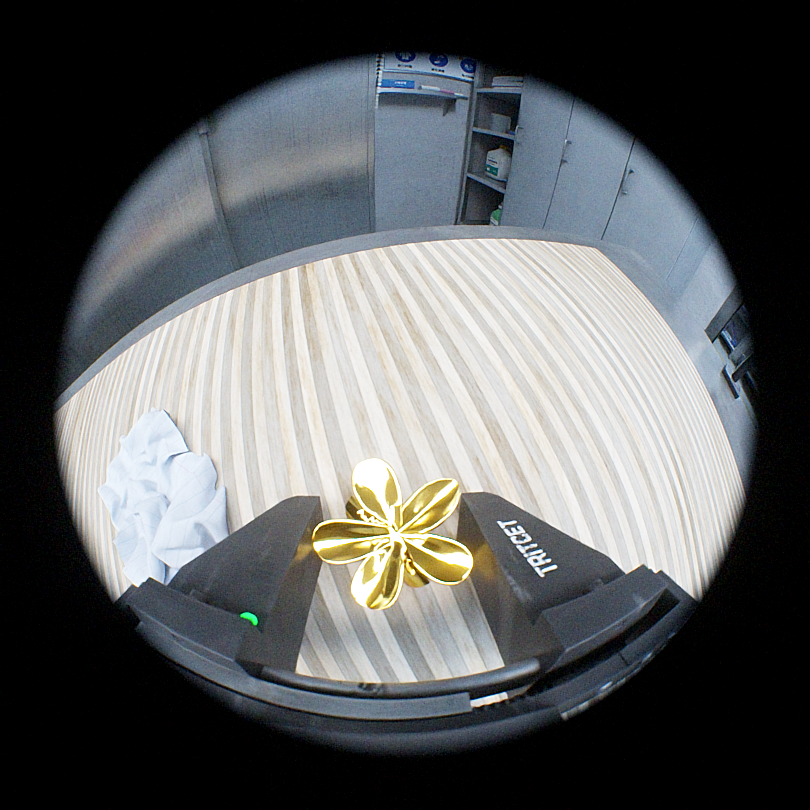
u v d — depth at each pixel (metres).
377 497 0.099
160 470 0.109
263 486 0.125
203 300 0.204
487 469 0.134
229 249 0.325
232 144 0.179
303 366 0.162
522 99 0.485
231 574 0.052
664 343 0.203
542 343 0.180
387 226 1.536
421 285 0.204
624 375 0.171
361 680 0.076
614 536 0.112
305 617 0.063
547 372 0.167
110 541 0.082
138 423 0.117
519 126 0.612
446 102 0.743
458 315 0.188
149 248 0.216
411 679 0.078
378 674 0.079
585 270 0.250
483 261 0.230
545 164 0.687
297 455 0.135
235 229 0.322
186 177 0.164
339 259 0.224
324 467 0.132
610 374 0.170
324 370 0.161
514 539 0.074
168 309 0.203
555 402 0.155
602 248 0.311
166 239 0.228
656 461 0.134
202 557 0.055
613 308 0.217
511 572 0.059
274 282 0.208
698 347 0.221
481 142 1.067
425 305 0.192
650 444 0.141
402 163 1.148
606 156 0.398
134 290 0.249
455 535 0.118
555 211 0.815
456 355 0.170
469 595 0.103
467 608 0.099
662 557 0.097
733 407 0.169
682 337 0.221
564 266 0.246
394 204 1.403
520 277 0.221
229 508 0.117
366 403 0.151
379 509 0.097
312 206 0.355
